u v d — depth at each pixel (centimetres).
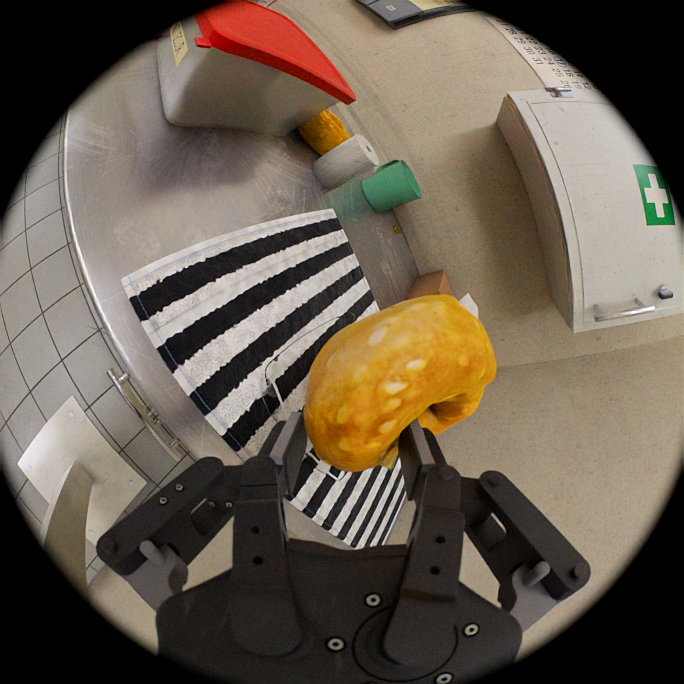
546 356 46.2
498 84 18.3
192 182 13.4
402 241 47.4
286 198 21.7
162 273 11.7
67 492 21.4
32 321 29.7
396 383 7.1
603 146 8.7
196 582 28.6
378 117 35.2
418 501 7.3
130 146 8.3
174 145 11.5
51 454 29.0
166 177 11.6
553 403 36.4
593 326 24.3
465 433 44.2
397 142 37.6
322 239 24.9
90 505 35.7
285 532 5.8
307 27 19.6
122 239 9.6
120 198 8.9
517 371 50.2
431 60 20.6
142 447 62.3
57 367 39.0
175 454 24.1
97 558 26.1
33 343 30.1
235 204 16.8
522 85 15.4
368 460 9.1
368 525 24.7
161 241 11.9
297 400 19.4
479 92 22.0
